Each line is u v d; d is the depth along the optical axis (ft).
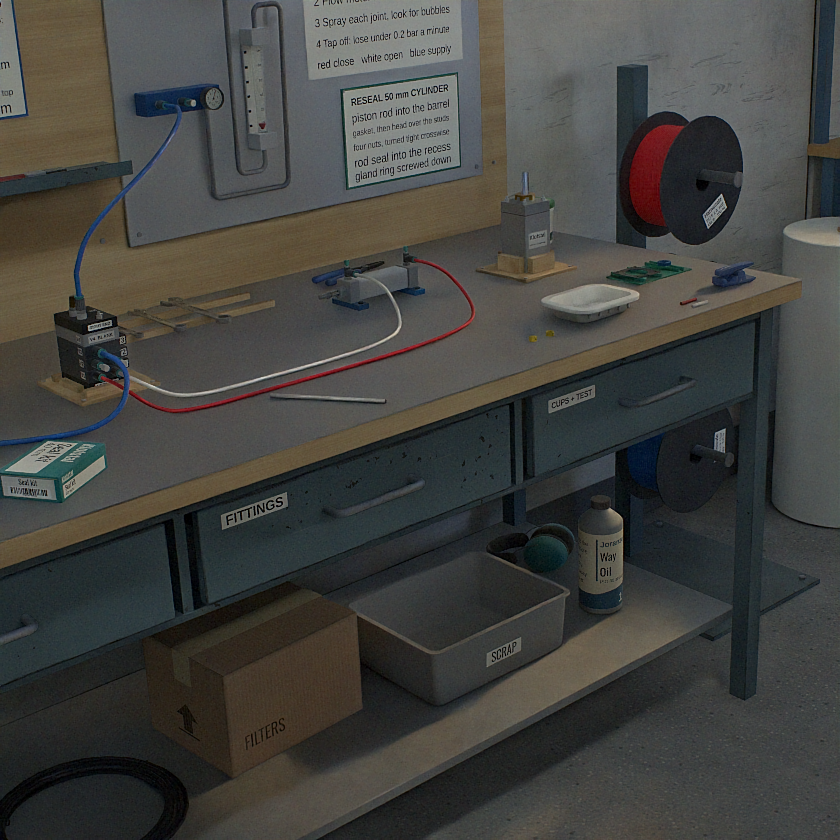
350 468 6.807
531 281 8.860
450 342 7.733
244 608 8.476
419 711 8.543
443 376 7.192
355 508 6.724
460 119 9.920
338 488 6.787
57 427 6.729
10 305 8.089
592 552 9.427
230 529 6.425
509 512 10.976
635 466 10.941
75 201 8.200
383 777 7.916
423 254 9.659
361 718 8.497
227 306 8.627
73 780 8.014
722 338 8.482
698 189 10.273
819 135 12.625
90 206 8.269
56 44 7.900
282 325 8.186
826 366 11.604
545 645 9.073
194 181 8.652
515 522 10.974
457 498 7.331
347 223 9.523
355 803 7.698
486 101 10.073
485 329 7.935
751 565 9.250
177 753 8.228
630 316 8.052
